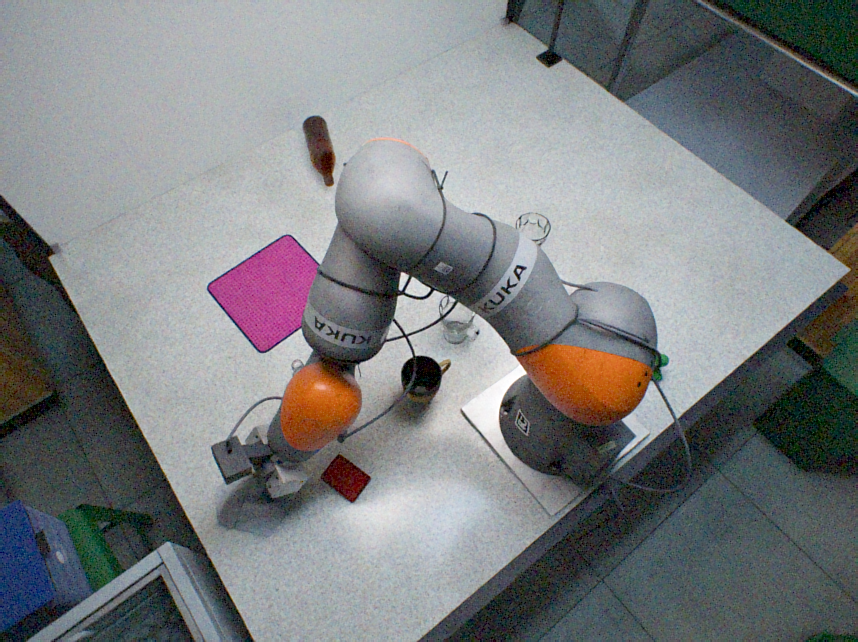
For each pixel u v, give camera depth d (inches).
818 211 102.09
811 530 76.16
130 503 78.99
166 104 54.66
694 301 54.42
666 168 62.61
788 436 78.02
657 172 62.34
